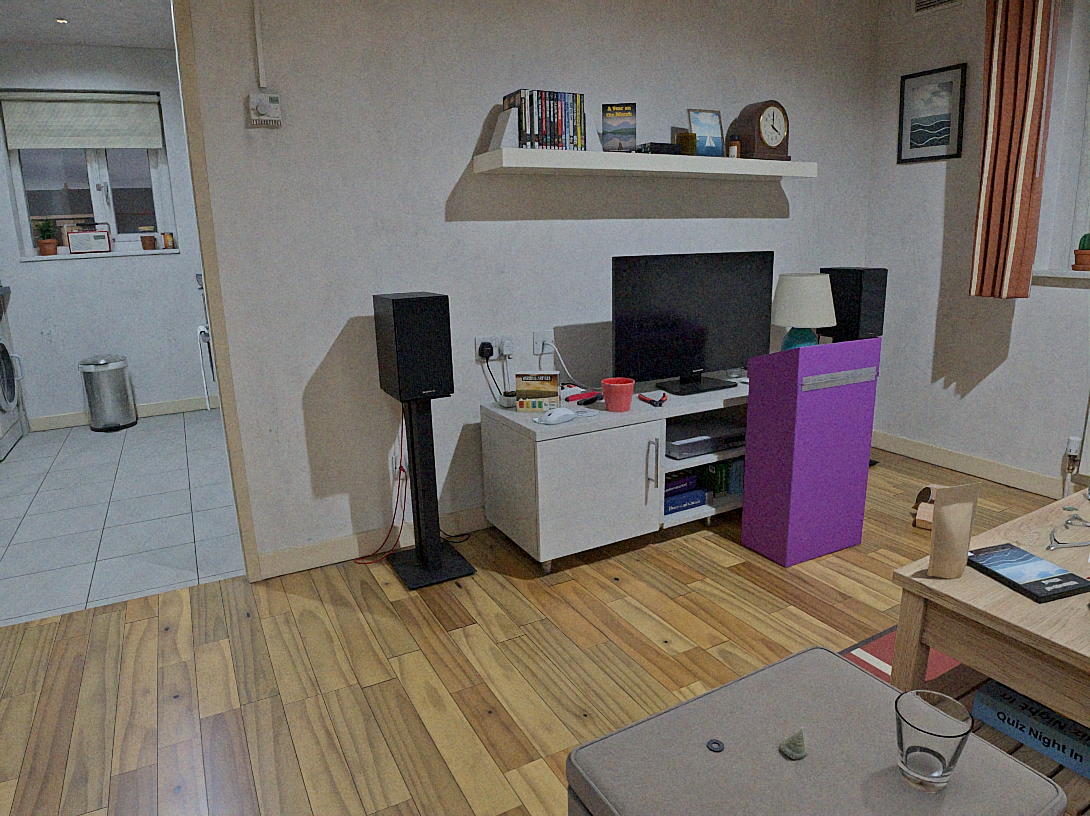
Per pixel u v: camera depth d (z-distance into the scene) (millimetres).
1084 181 2538
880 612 1915
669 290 2390
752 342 2628
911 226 3054
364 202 2138
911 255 3076
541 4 2274
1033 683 1102
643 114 2548
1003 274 2445
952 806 768
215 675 1714
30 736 1481
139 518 2747
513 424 2157
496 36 2225
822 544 2253
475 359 2429
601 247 2579
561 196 2457
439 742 1469
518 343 2497
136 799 1309
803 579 2121
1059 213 2537
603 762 878
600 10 2379
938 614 1248
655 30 2499
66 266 4067
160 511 2819
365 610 2019
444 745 1460
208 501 2921
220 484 3131
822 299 2645
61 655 1798
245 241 1999
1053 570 1234
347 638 1875
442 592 2115
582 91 2411
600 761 880
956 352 2953
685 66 2592
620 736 926
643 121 2554
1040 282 2602
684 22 2550
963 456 2974
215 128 1899
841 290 2953
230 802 1305
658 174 2492
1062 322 2552
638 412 2211
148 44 3951
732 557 2286
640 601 2029
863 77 3054
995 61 2344
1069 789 1103
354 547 2340
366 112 2084
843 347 2101
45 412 4168
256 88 1927
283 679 1696
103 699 1616
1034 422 2697
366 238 2164
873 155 3167
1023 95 2285
